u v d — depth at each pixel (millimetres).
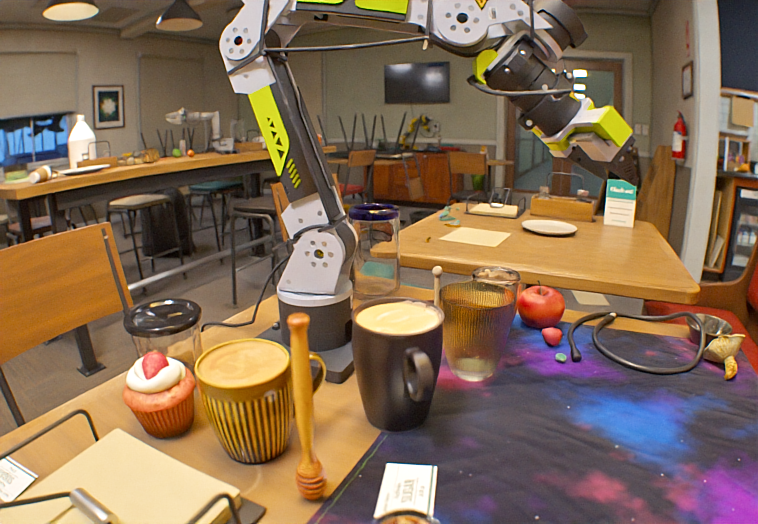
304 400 269
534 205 1397
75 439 330
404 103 5854
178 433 361
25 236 1787
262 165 2660
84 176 1538
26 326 633
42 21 3652
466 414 404
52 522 211
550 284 831
